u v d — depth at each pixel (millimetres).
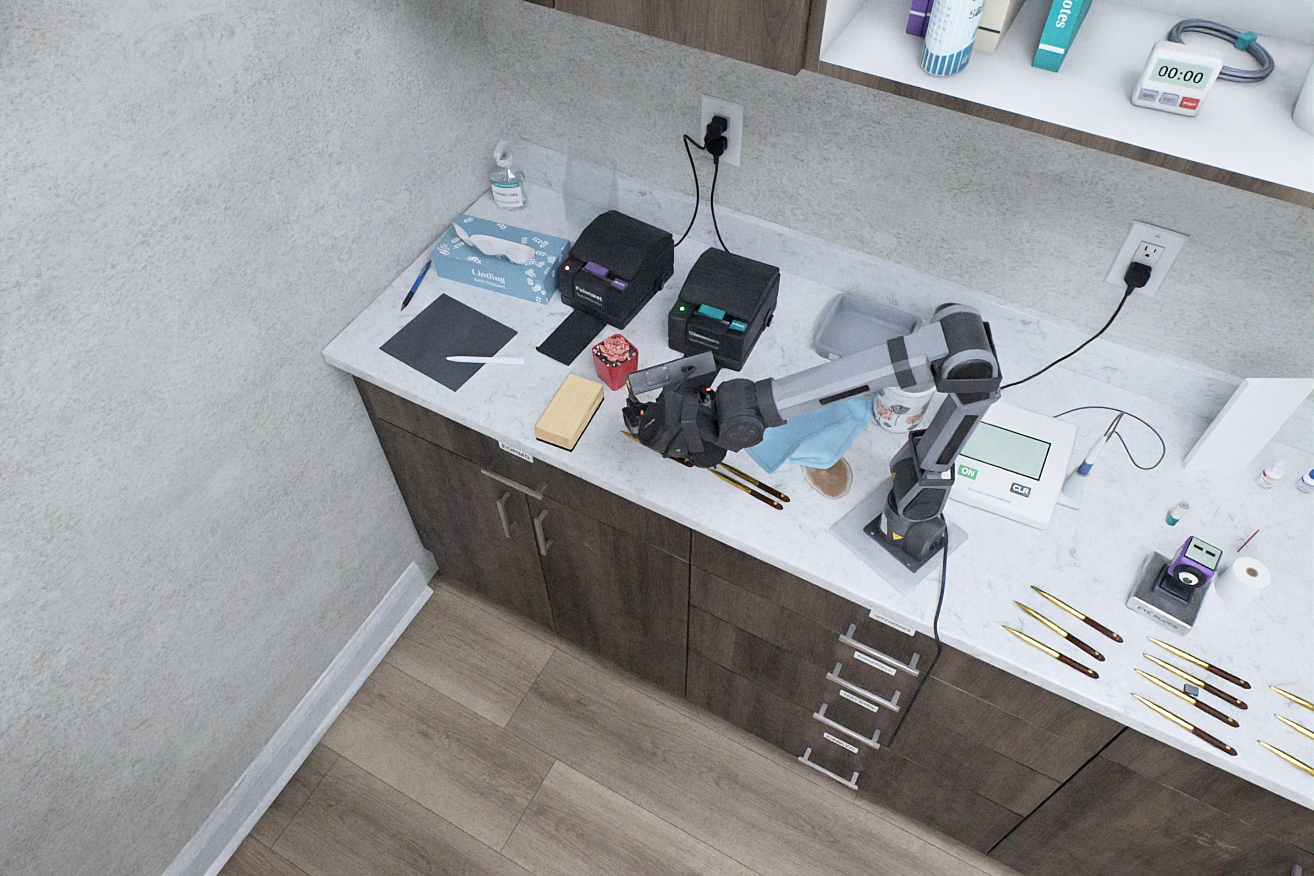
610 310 1640
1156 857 1517
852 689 1549
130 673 1540
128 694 1554
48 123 1079
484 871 1951
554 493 1645
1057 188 1396
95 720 1509
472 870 1952
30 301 1141
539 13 1638
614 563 1734
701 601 1667
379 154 1603
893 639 1428
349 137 1523
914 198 1532
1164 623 1296
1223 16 1118
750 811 2019
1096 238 1424
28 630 1324
